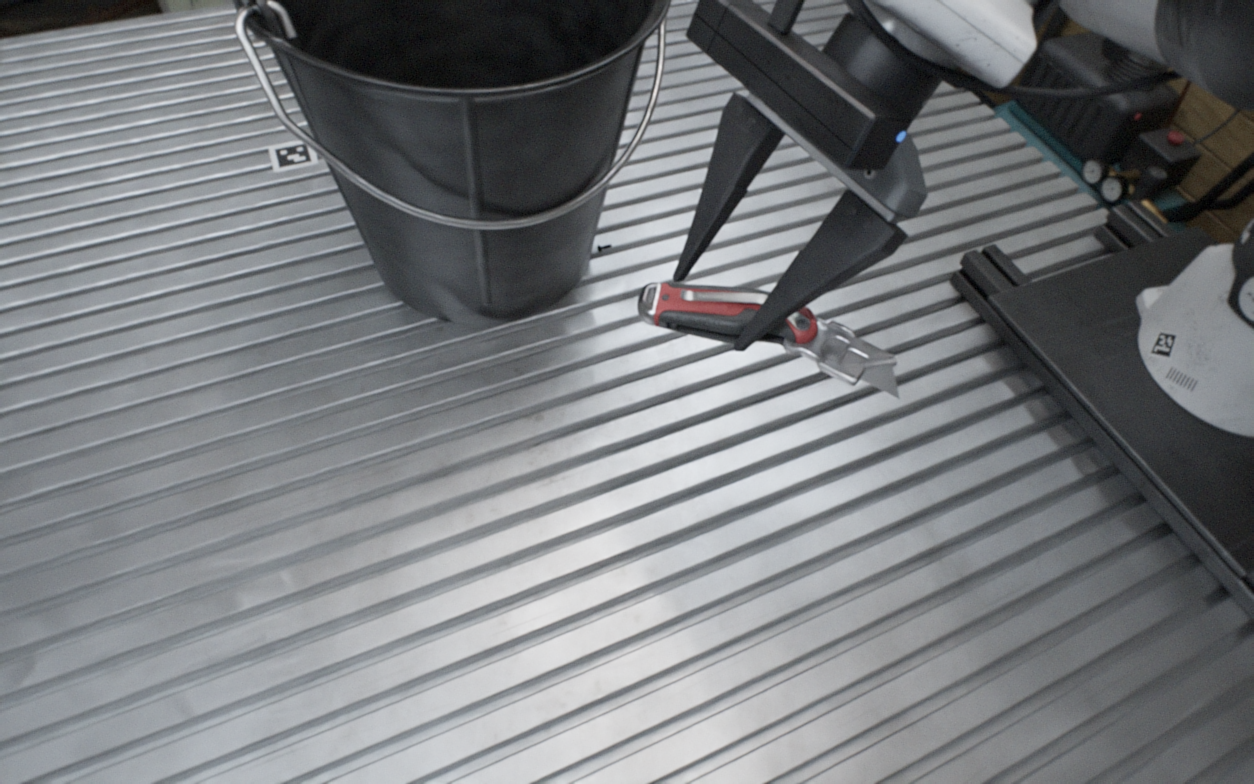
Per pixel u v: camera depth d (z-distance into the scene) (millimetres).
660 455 633
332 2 628
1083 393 646
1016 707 544
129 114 844
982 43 309
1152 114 1504
